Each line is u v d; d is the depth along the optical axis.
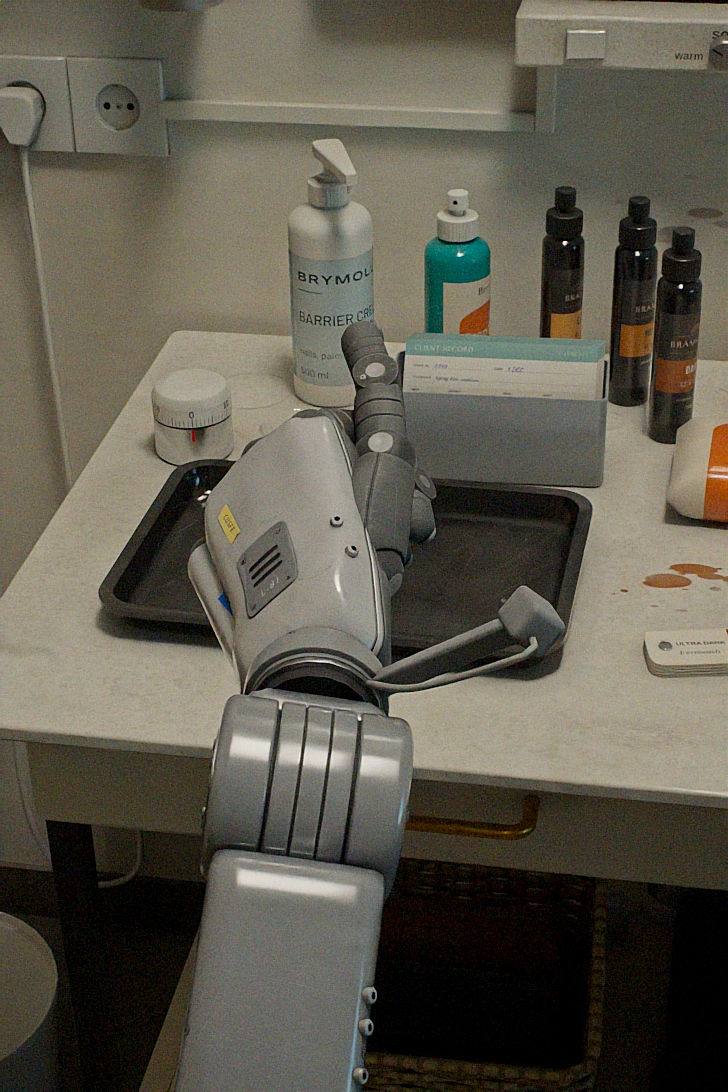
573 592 1.206
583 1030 1.546
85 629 1.226
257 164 1.573
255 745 0.723
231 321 1.656
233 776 0.717
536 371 1.393
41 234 1.645
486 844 1.198
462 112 1.506
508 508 1.331
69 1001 1.962
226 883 0.706
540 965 1.564
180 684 1.168
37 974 1.652
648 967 1.708
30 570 1.293
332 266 1.437
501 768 1.087
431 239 1.480
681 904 1.701
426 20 1.483
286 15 1.502
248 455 0.898
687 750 1.098
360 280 1.454
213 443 1.413
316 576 0.824
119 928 2.058
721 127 1.484
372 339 0.933
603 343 1.396
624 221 1.429
